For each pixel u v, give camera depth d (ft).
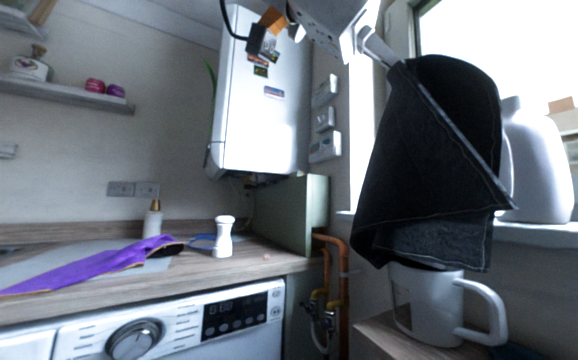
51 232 2.280
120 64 2.838
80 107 2.574
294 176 2.100
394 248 0.631
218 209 3.261
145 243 1.536
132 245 1.503
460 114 0.679
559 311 0.706
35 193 2.297
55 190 2.378
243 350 1.402
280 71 2.344
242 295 1.417
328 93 2.014
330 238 1.591
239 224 3.338
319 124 2.079
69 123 2.506
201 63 3.401
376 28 2.201
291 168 2.263
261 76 2.198
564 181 0.736
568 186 0.737
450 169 0.550
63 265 1.395
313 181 1.883
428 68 0.723
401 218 0.638
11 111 2.279
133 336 1.046
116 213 2.628
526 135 0.809
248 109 2.086
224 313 1.340
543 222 0.769
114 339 1.050
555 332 0.709
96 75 2.692
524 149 0.802
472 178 0.492
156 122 2.973
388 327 0.873
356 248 0.973
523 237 0.725
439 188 0.587
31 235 2.204
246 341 1.418
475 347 0.759
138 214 2.740
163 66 3.107
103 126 2.666
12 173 2.230
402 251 0.622
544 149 0.766
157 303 1.222
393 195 0.683
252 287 1.497
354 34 0.716
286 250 2.007
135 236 2.643
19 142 2.282
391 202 0.678
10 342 0.903
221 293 1.388
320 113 2.138
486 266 0.568
